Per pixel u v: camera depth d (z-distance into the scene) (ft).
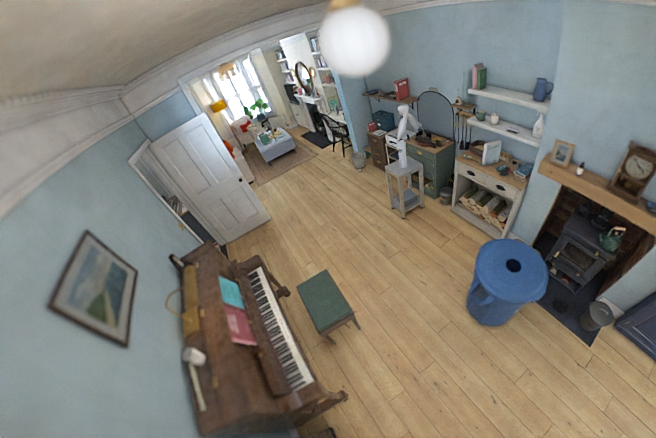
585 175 3.959
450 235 8.798
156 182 18.496
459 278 7.447
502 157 6.896
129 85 6.432
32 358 1.225
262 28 7.939
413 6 6.334
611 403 3.101
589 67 2.894
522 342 5.309
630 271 3.744
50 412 1.083
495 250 5.276
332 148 16.867
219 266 5.782
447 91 7.747
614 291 4.343
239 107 20.928
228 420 2.770
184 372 3.504
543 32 3.754
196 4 3.001
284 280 9.545
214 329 4.065
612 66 2.479
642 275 3.430
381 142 11.601
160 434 2.120
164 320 3.938
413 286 7.793
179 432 2.422
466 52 6.050
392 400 5.436
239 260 11.153
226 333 3.944
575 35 2.760
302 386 4.351
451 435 4.329
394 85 9.095
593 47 2.597
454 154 9.330
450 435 4.337
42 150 2.454
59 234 2.375
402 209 9.692
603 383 3.531
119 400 1.947
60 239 2.362
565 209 6.225
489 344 5.651
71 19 1.254
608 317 4.021
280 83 19.673
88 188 3.482
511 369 4.940
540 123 5.037
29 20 0.821
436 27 6.295
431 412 4.910
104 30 1.951
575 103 3.588
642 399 2.688
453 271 7.704
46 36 1.173
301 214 12.339
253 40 8.071
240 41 7.852
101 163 4.249
